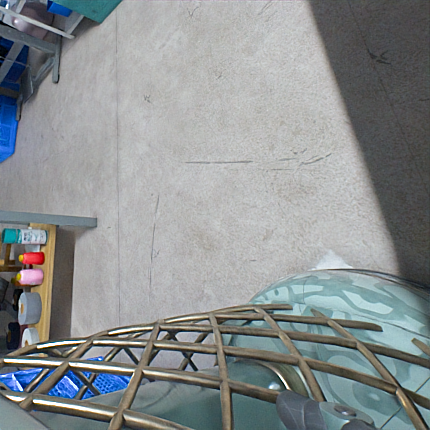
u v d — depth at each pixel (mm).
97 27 1724
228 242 732
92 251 1259
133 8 1400
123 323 998
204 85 909
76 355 279
